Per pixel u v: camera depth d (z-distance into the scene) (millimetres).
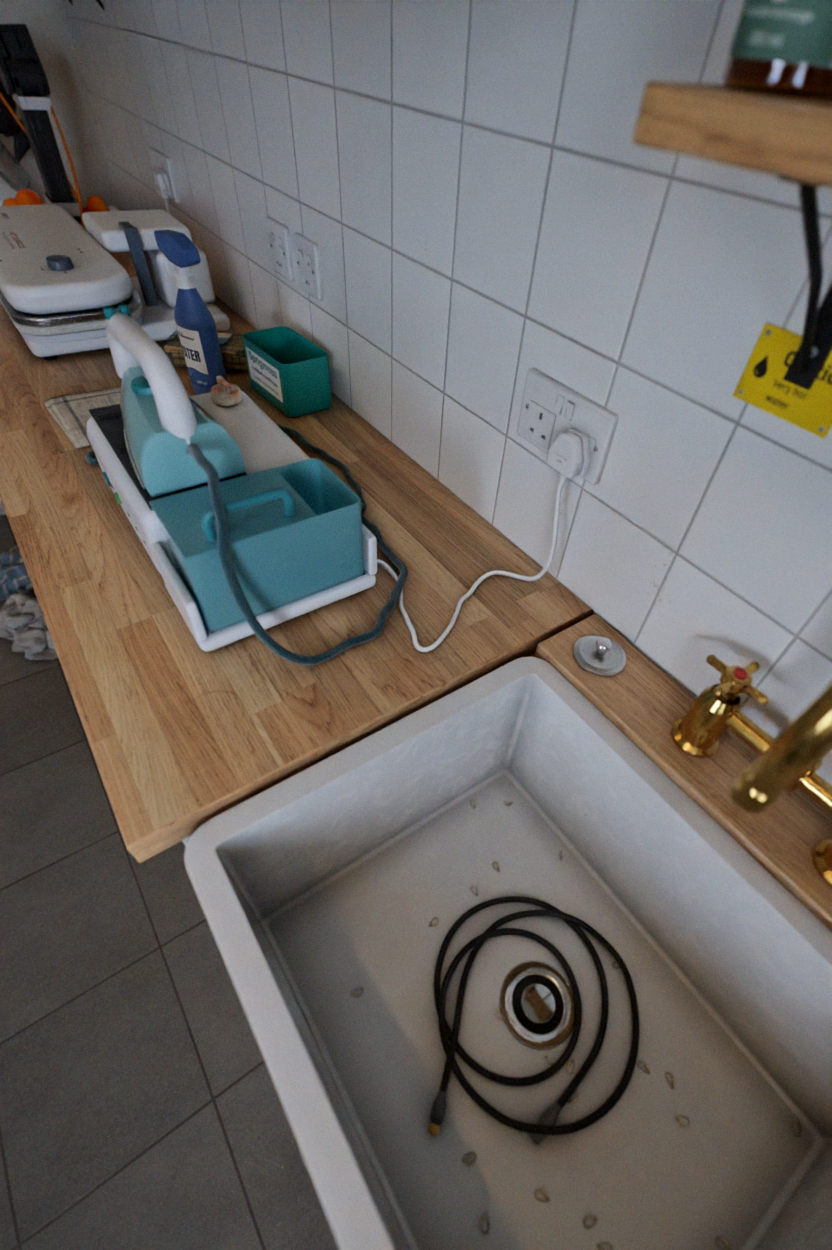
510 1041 641
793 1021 572
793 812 593
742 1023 641
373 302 918
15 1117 1072
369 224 846
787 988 561
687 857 607
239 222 1206
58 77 1650
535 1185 564
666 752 632
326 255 977
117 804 546
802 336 425
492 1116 590
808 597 529
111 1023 1176
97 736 594
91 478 904
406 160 732
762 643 586
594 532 720
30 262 1067
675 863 628
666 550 639
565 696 688
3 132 1523
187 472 649
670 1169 580
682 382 546
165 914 1321
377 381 1004
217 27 975
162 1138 1065
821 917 529
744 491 539
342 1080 607
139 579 757
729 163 303
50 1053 1137
